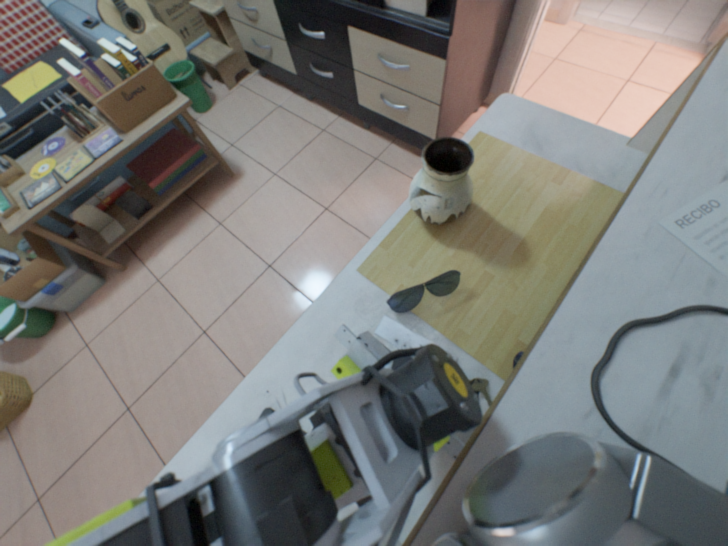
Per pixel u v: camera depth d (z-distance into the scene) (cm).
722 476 23.0
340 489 20.5
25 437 126.1
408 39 111.9
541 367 27.7
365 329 54.2
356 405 18.7
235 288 143.8
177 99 133.7
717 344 26.7
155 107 131.0
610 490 15.3
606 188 60.0
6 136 133.1
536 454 21.2
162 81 127.2
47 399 132.0
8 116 132.0
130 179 163.8
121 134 128.0
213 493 15.5
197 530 16.5
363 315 55.4
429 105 129.2
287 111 194.3
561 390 26.7
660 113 56.1
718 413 24.6
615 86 168.1
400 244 60.5
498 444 25.6
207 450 49.0
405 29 109.7
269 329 132.9
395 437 19.5
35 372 138.2
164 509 14.3
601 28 190.3
